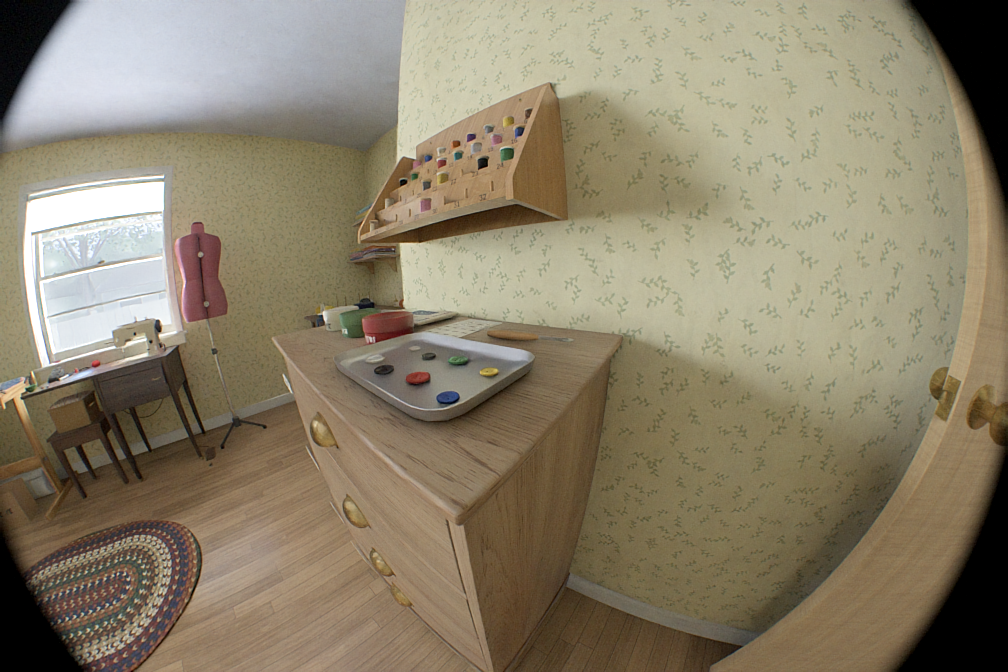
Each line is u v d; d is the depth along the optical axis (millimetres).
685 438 393
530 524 249
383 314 466
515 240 545
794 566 222
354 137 1933
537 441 177
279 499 950
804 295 234
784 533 253
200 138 1041
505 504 193
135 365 728
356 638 439
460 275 667
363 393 252
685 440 393
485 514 170
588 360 322
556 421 202
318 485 1101
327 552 738
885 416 135
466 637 277
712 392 354
